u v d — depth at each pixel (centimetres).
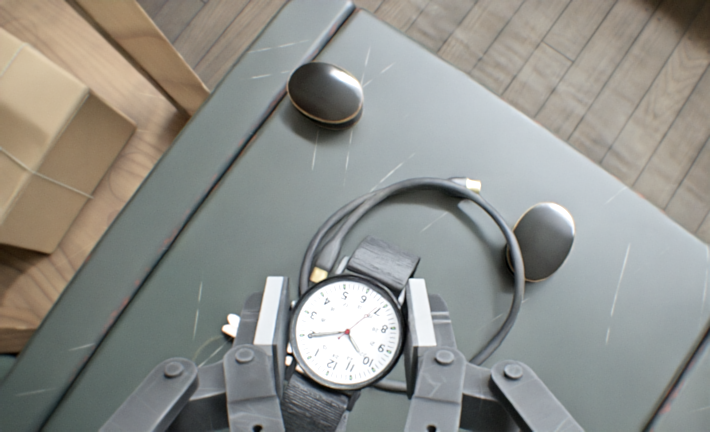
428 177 43.2
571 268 44.0
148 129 71.1
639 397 42.6
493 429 15.8
